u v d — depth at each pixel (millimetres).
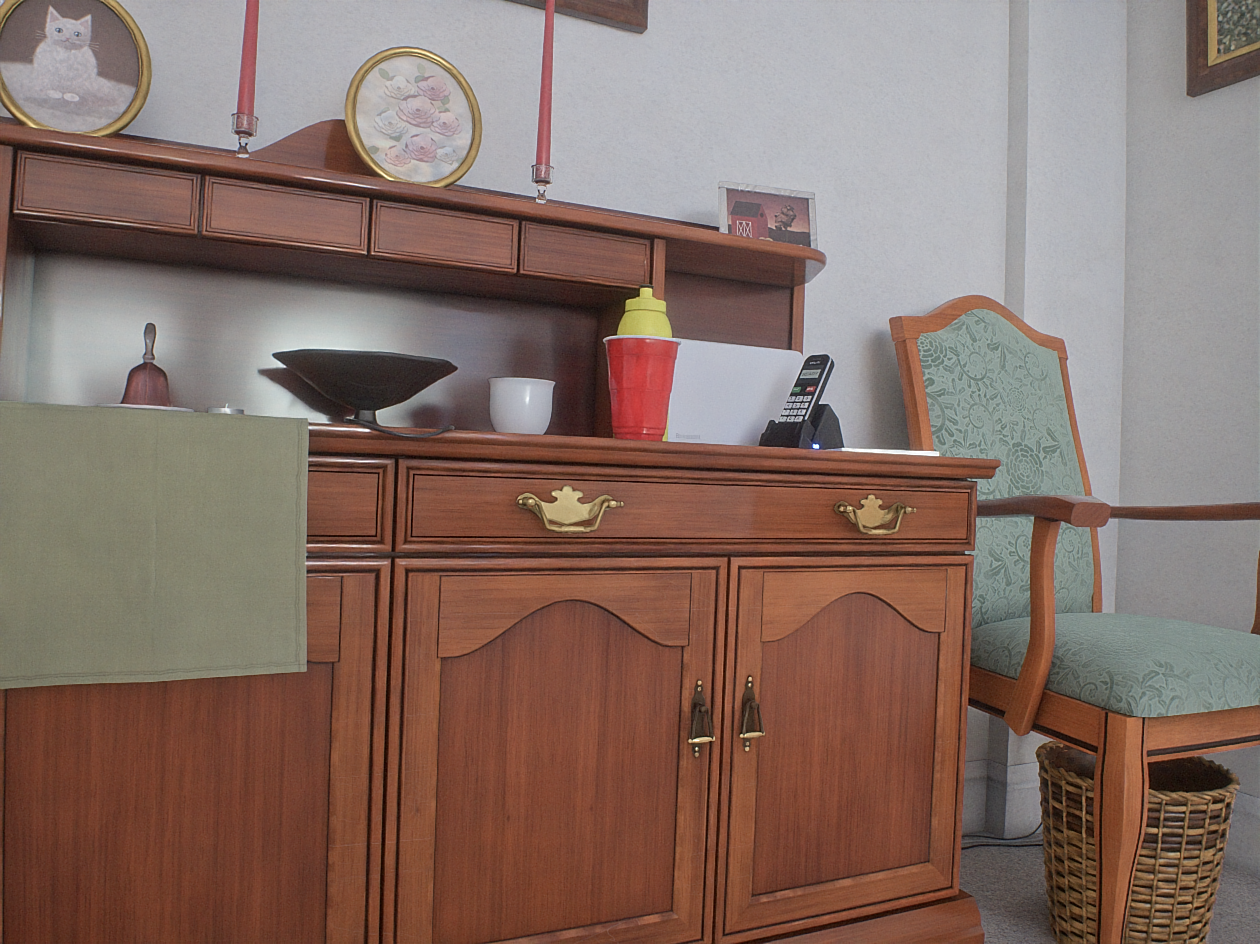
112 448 840
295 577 907
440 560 997
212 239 1140
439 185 1289
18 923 836
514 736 1039
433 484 994
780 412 1601
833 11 1807
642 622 1099
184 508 865
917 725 1282
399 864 980
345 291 1375
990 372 1750
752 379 1585
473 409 1457
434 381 1267
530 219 1293
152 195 1093
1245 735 1302
